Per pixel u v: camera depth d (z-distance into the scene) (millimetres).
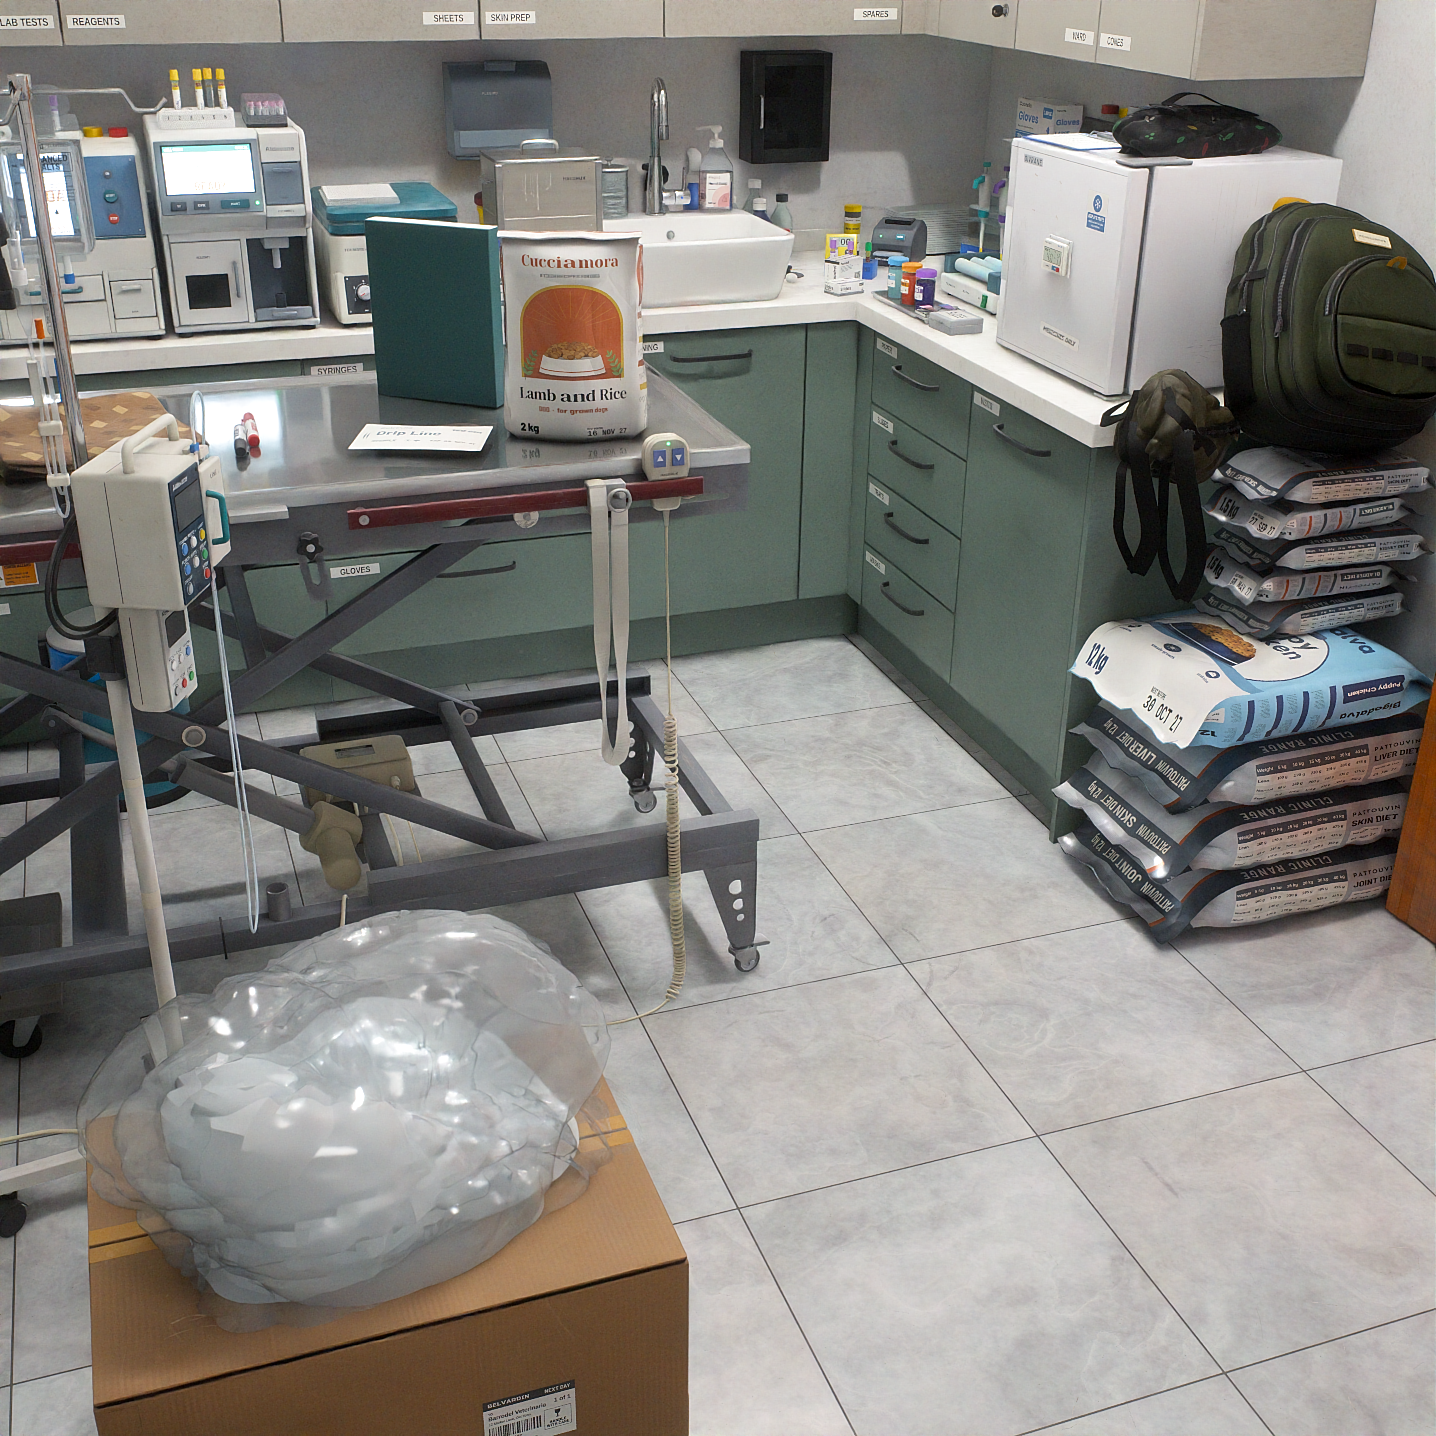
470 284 2738
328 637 2560
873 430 4019
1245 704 2927
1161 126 3097
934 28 3967
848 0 3919
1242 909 3133
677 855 2833
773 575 4220
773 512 4146
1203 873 3155
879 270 4286
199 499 2053
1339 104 3259
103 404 2660
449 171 4120
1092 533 3174
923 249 4370
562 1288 1752
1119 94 3945
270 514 2368
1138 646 3118
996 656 3585
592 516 2507
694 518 4079
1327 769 3045
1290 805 3115
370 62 3956
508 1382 1781
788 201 4443
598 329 2568
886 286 4112
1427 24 3019
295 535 2423
